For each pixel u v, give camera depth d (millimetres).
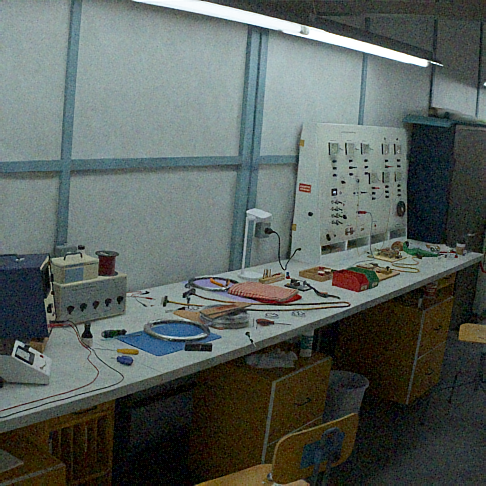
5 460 2094
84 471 2420
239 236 3790
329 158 4094
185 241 3528
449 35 5638
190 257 3575
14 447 2203
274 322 2889
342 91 4412
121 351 2457
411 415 4049
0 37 2582
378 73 4742
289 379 3031
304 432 1906
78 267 2703
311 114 4183
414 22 5086
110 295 2836
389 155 4681
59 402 2012
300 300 3292
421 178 5177
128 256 3257
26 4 2639
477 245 5745
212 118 3534
